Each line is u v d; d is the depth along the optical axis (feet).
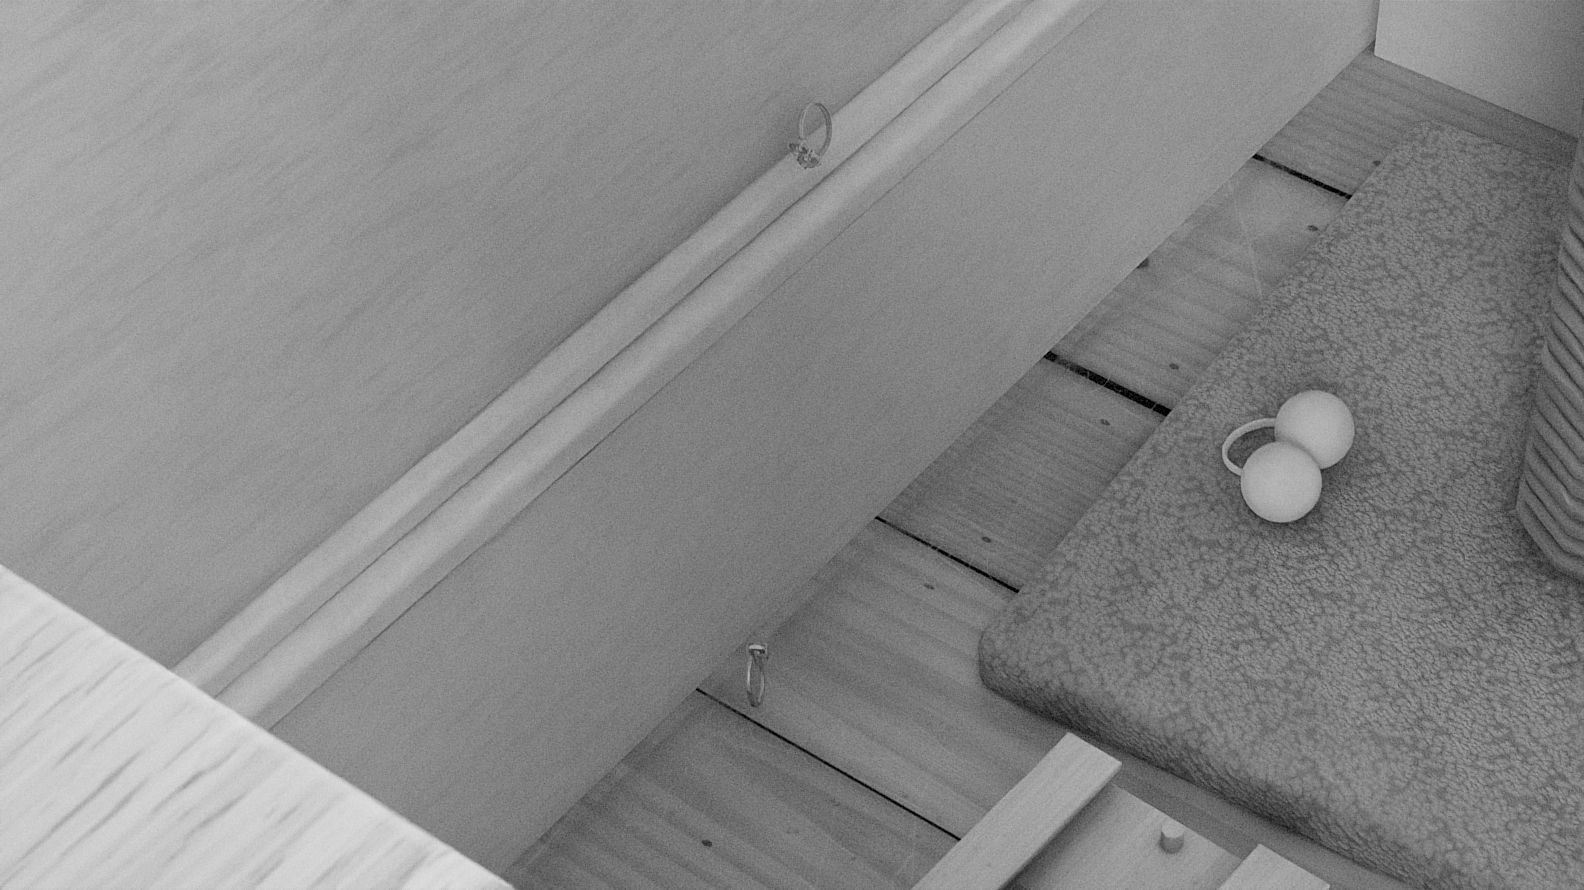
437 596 3.476
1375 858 3.760
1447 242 4.428
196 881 1.331
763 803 3.897
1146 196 4.480
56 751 1.383
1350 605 3.964
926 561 4.168
